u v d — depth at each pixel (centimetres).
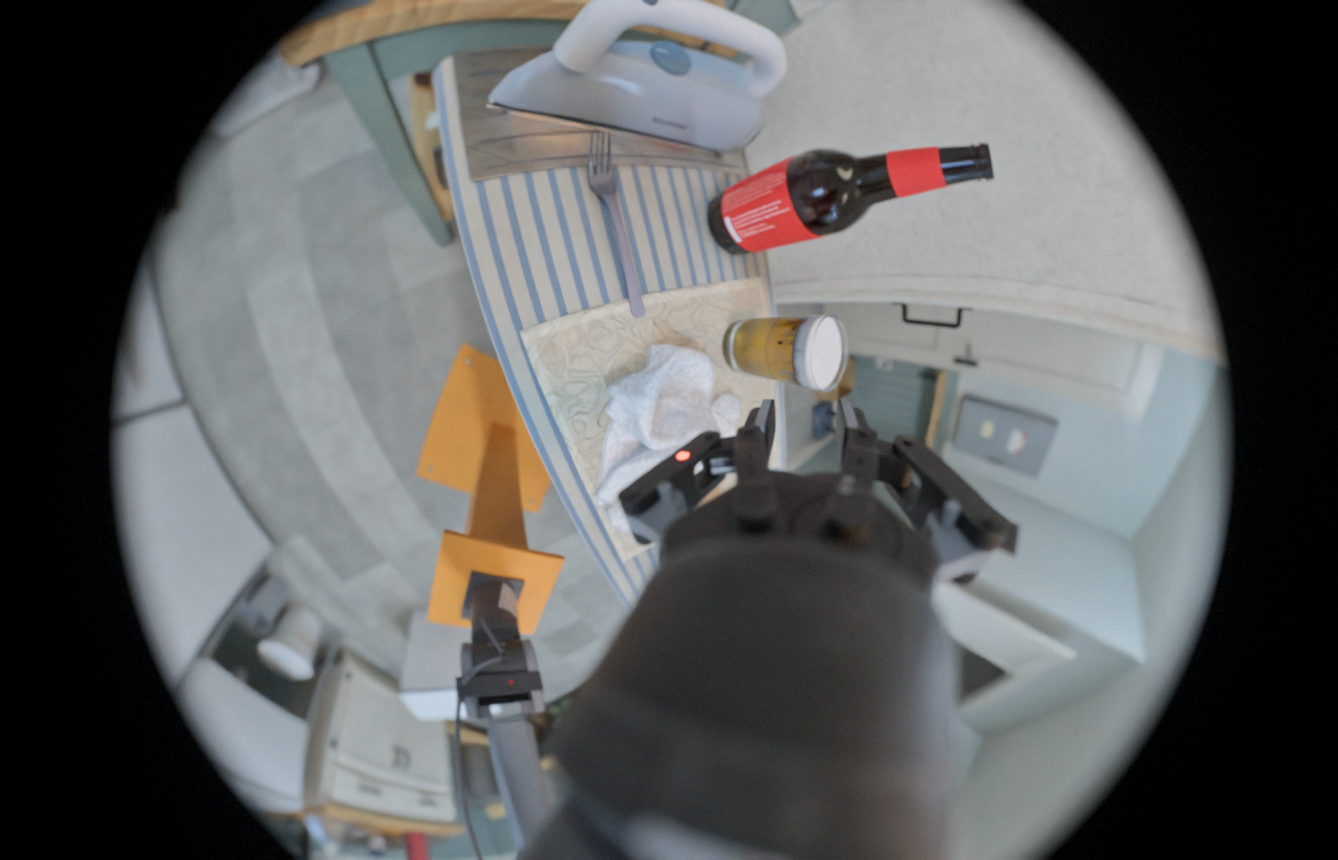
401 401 73.8
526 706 20.2
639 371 29.4
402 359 70.3
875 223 24.2
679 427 28.5
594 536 32.7
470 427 89.6
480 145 13.6
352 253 48.1
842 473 8.0
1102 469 50.5
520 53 10.2
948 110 9.5
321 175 28.7
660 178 23.0
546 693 151.4
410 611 90.0
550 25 11.9
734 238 26.1
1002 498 104.7
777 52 10.1
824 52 13.2
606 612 154.8
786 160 17.0
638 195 22.7
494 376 89.4
